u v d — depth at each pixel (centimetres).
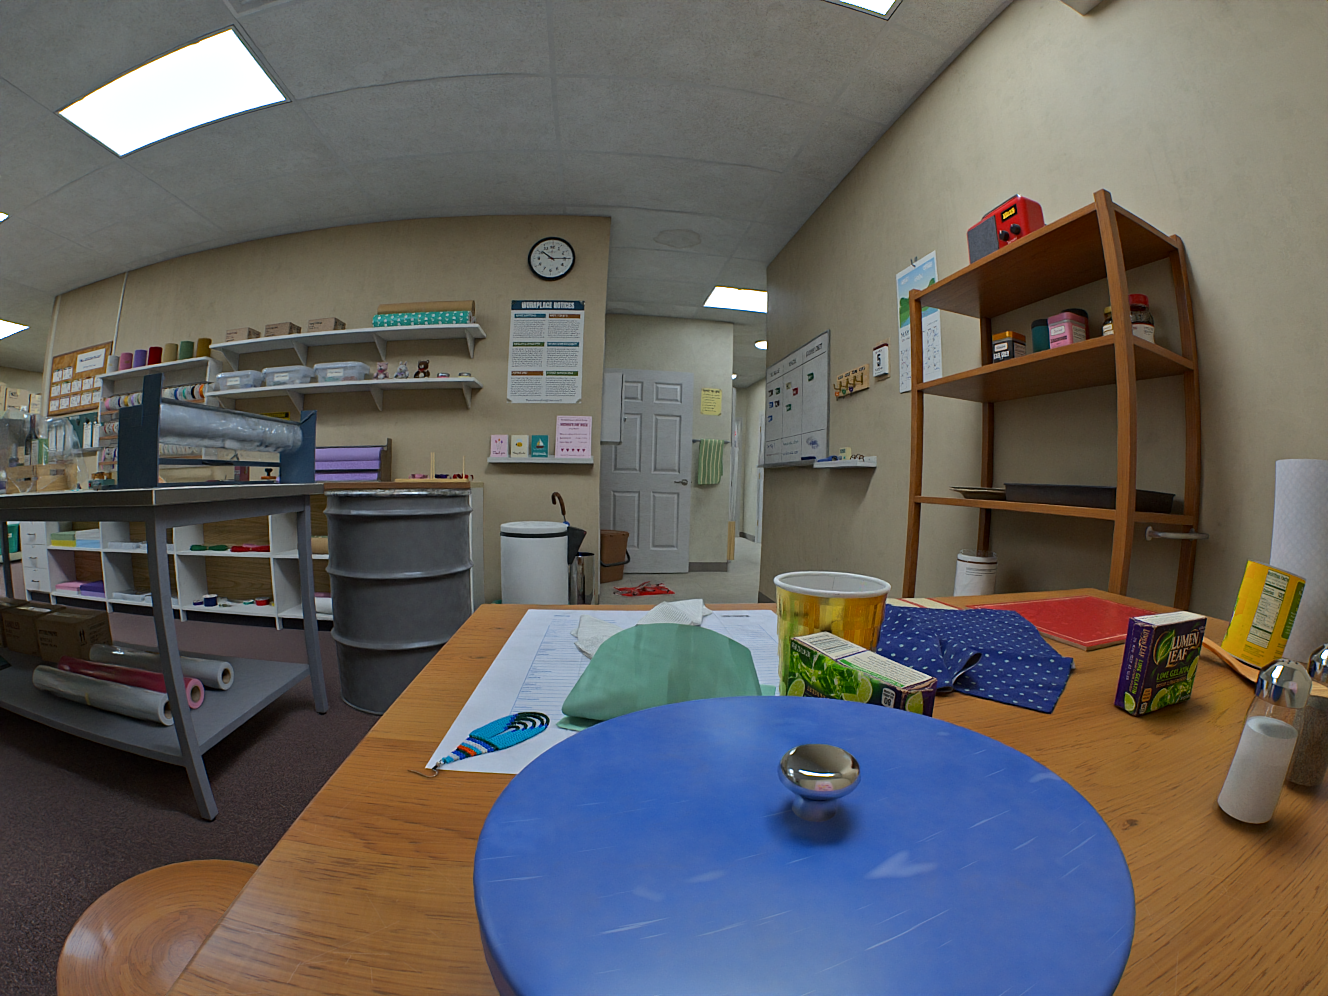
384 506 173.2
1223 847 13.8
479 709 33.5
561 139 215.9
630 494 516.7
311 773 131.2
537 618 58.5
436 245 287.5
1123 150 82.8
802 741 16.3
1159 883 13.5
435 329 274.5
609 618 60.0
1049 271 105.7
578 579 301.4
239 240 256.6
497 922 8.2
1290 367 54.7
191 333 260.4
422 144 204.5
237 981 9.2
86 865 58.4
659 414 513.9
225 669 137.9
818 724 17.6
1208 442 77.5
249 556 258.2
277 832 100.3
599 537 419.6
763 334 571.5
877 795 12.7
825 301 279.3
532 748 28.9
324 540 271.4
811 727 17.4
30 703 82.8
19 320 223.2
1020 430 140.3
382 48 131.3
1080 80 87.1
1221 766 20.2
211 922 30.9
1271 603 31.2
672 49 153.5
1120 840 17.1
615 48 152.3
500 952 7.4
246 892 13.2
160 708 101.1
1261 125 42.8
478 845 10.6
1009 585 145.8
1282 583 30.3
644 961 7.5
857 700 23.4
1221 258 65.5
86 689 94.5
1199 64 50.1
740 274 399.5
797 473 328.8
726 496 549.0
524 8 125.6
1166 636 28.7
